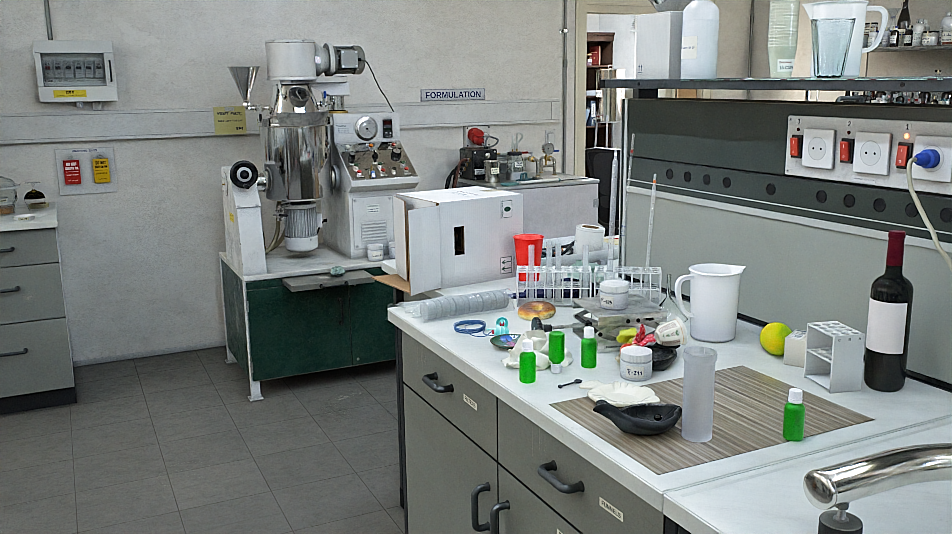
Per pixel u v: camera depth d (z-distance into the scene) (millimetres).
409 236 2410
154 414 4011
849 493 1102
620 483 1384
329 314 4246
